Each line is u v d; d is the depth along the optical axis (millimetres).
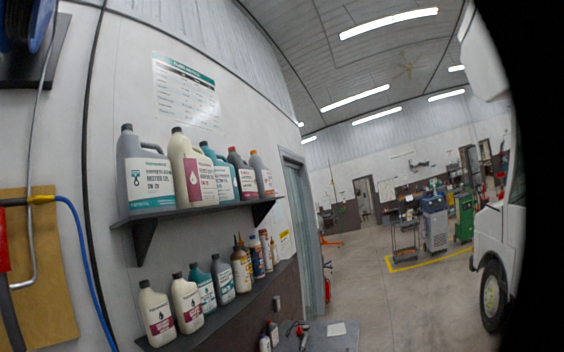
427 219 2541
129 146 577
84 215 525
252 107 1734
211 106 1230
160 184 644
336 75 4285
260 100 1939
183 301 627
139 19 816
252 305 1203
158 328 559
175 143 727
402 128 5597
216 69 1376
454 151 3638
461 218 1720
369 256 4213
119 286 613
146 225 607
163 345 561
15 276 312
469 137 2772
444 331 811
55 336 368
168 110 936
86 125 554
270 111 2108
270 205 1280
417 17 1410
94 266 517
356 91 5091
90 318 499
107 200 638
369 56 3239
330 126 7935
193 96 1106
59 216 487
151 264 735
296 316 1753
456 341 541
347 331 1027
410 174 5564
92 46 574
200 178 754
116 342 510
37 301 354
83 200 528
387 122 6091
